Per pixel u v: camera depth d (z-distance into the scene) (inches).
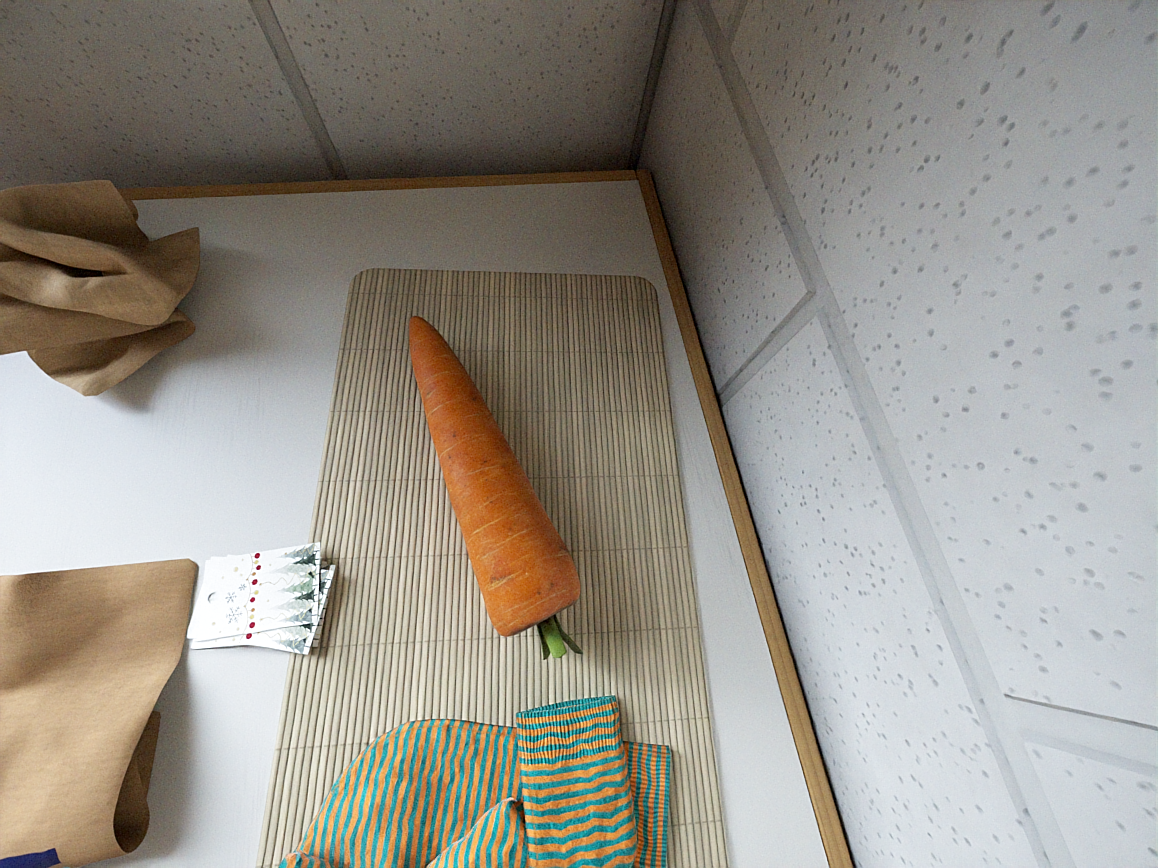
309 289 14.40
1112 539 5.21
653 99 17.10
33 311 11.55
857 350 8.75
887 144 7.46
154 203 14.98
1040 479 5.85
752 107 11.10
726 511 13.13
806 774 11.00
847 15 7.93
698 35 13.06
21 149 15.28
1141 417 4.85
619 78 16.23
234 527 11.72
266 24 13.30
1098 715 5.57
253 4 12.82
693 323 15.36
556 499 12.67
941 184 6.66
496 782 10.04
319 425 12.88
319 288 14.44
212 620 10.84
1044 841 6.45
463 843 9.21
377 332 13.97
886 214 7.64
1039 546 5.96
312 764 10.06
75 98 14.18
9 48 12.81
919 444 7.54
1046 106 5.33
